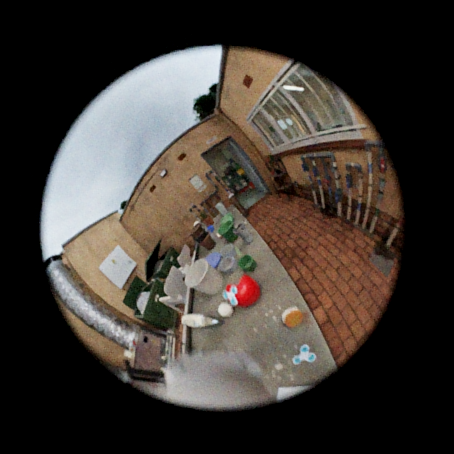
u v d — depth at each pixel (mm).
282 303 257
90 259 781
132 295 1474
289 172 1524
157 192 2288
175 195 2412
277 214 1876
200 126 1612
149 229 2724
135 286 1745
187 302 486
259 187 3139
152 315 1002
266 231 1774
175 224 2766
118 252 1772
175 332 1020
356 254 326
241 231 609
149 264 2552
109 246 1597
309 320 132
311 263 796
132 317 1026
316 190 1110
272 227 1732
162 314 1192
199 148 1936
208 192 2491
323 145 422
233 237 773
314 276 670
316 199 1159
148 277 2259
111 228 1895
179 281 1203
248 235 635
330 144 324
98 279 792
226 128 1711
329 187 716
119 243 2029
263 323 235
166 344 696
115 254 1642
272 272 398
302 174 1210
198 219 2657
